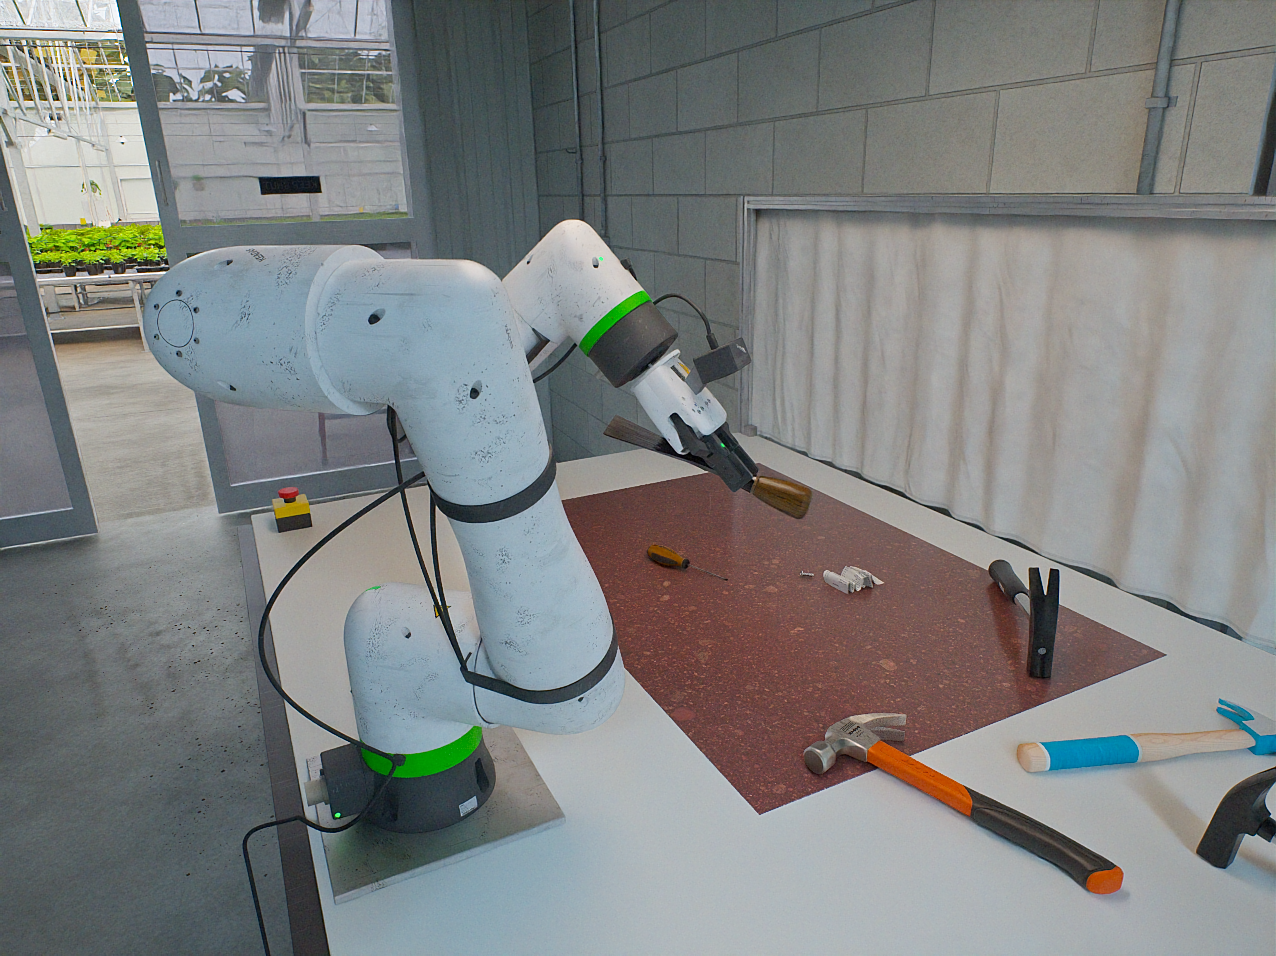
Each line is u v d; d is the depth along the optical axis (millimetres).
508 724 863
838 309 1995
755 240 2244
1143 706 1126
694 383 1000
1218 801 953
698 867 882
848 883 857
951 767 1020
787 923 813
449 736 916
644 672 1233
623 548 1655
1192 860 873
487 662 839
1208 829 860
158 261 8434
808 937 797
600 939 801
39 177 18077
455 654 846
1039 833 877
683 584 1500
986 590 1448
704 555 1614
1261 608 1253
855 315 1954
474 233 4313
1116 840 902
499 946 797
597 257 987
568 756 1059
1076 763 1002
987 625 1335
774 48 2338
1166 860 874
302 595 1503
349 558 1650
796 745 1065
